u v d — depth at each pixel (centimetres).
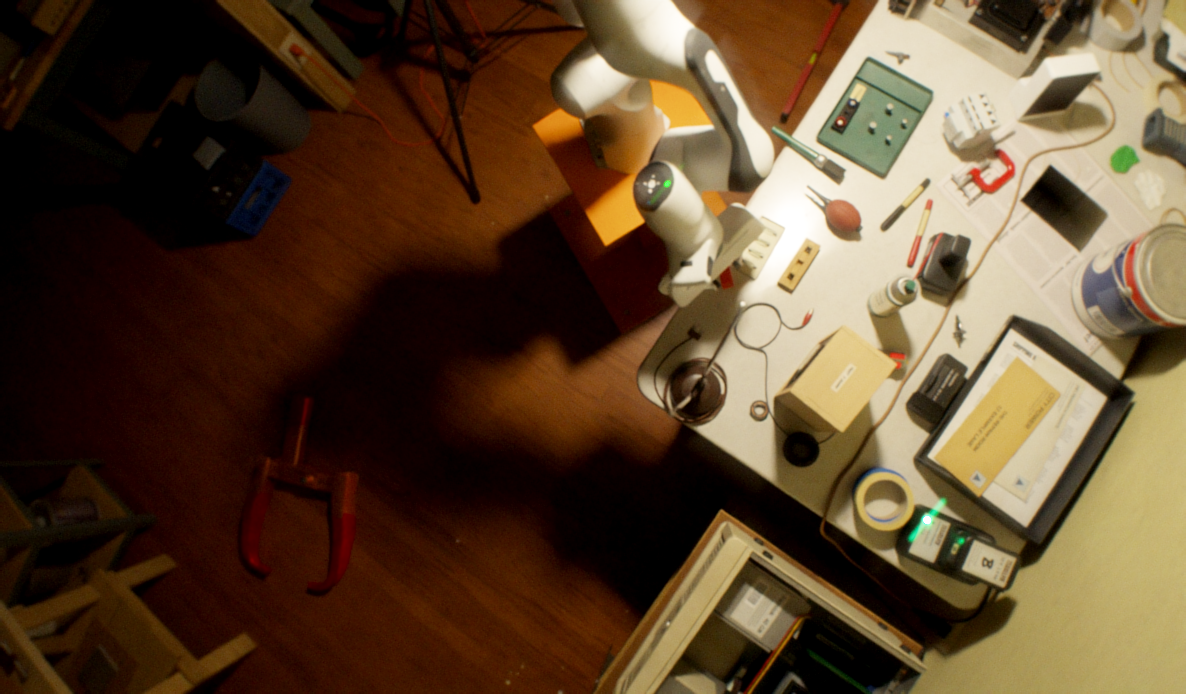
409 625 194.6
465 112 212.8
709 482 183.8
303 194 220.5
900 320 110.1
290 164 223.1
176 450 217.6
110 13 169.5
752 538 118.8
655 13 72.3
